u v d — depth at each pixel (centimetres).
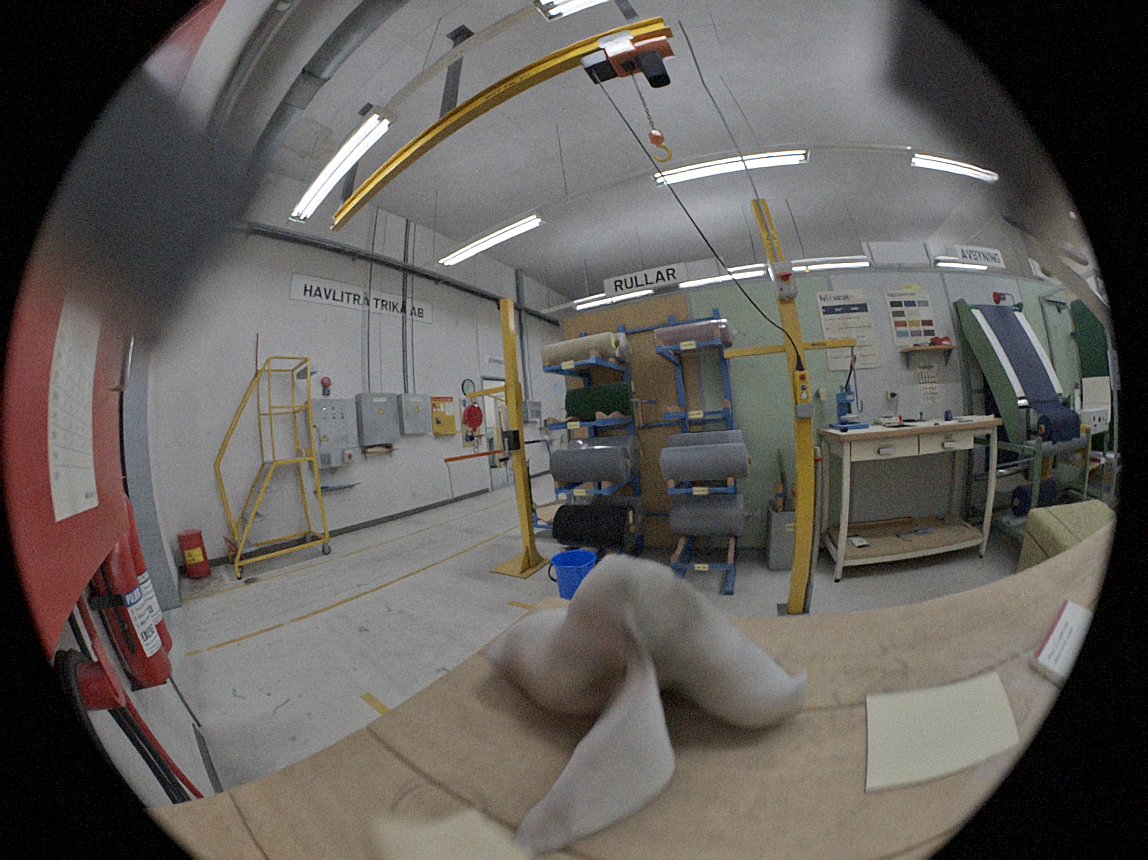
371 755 11.9
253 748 50.3
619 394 235.6
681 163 236.5
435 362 516.4
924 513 152.5
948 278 124.8
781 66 161.3
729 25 128.5
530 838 7.4
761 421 218.7
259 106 136.2
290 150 223.9
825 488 190.2
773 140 290.2
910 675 10.0
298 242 299.6
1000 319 87.4
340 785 8.8
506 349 246.3
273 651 116.4
